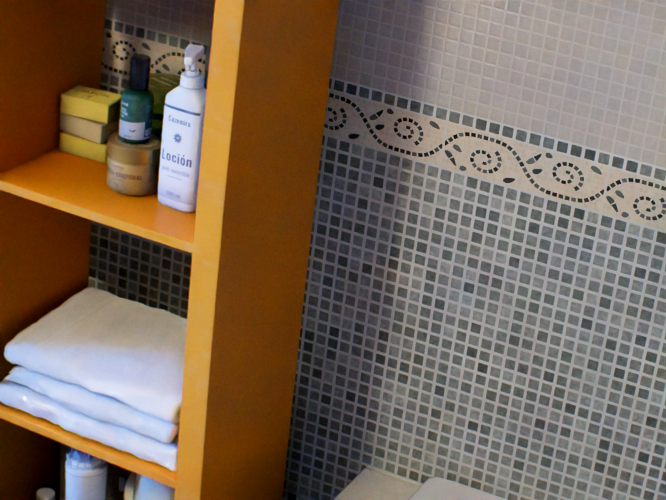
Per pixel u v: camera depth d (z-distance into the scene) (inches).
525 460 96.45
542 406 94.83
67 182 88.34
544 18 87.14
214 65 79.35
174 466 89.35
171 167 86.32
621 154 87.99
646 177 87.87
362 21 91.25
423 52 90.45
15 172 88.51
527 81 88.68
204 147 81.09
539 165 90.01
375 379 98.60
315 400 100.79
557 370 93.69
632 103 86.81
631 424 93.01
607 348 92.04
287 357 95.05
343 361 99.06
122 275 103.46
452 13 89.04
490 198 91.79
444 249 93.93
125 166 87.02
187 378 86.21
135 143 87.39
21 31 86.12
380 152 93.48
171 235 84.01
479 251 93.12
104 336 94.03
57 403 91.89
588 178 89.16
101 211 85.43
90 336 93.61
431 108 91.37
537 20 87.32
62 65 91.00
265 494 97.55
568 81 87.78
